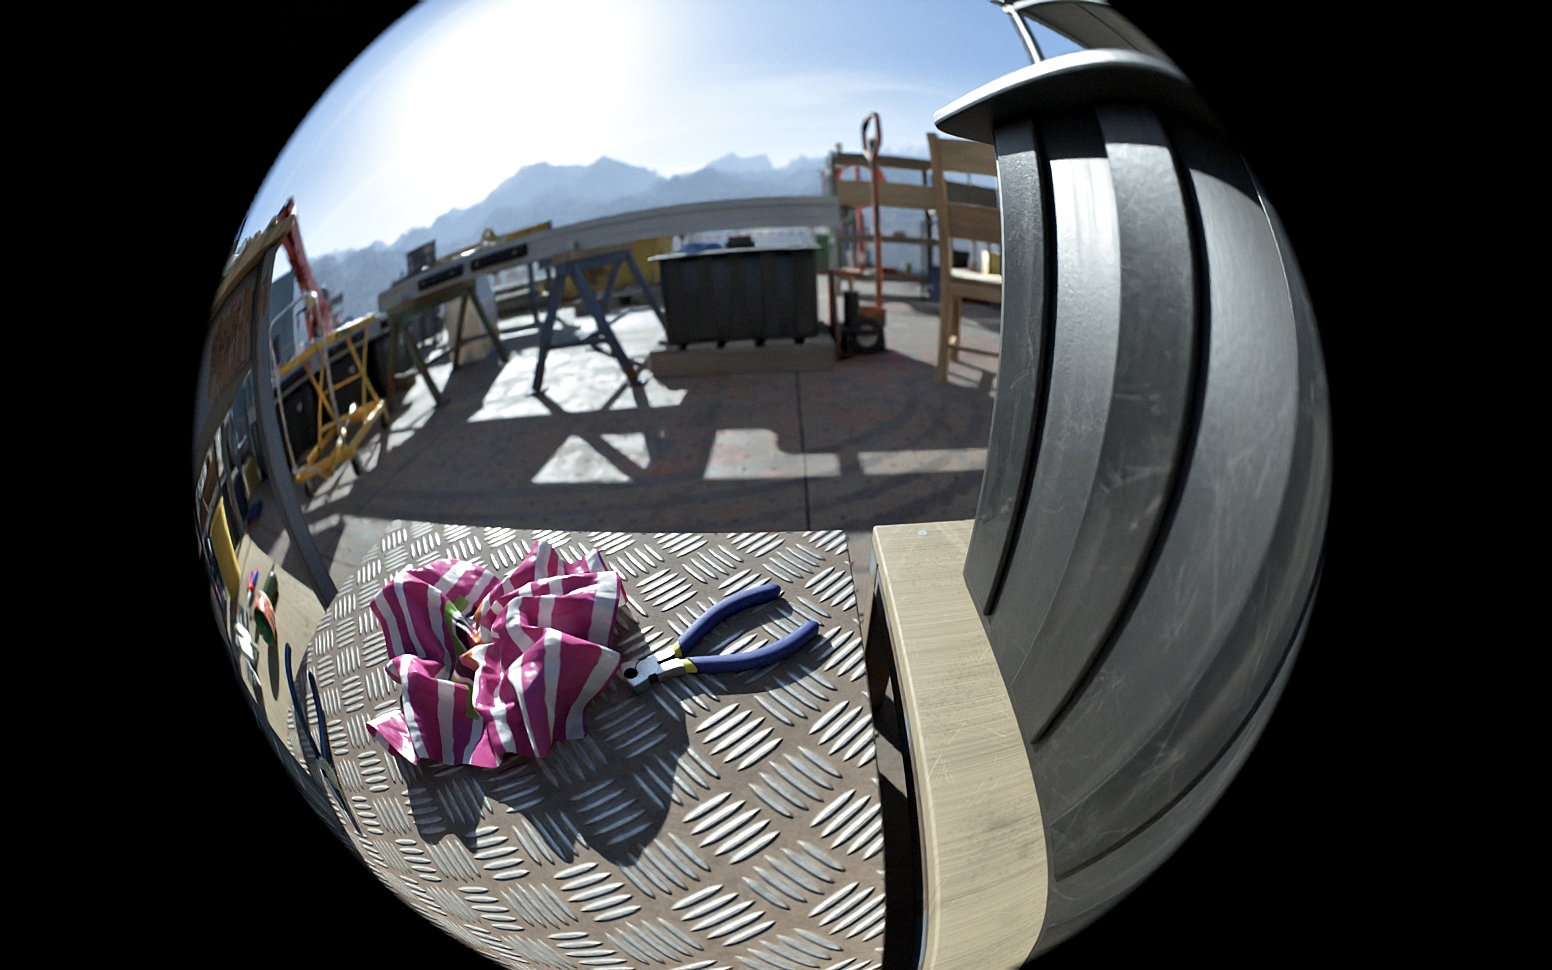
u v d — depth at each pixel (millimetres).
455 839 147
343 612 337
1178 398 118
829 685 318
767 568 446
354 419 1739
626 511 1105
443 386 2428
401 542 480
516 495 1191
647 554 472
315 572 378
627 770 251
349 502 1166
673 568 451
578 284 1785
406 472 1363
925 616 372
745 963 99
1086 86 88
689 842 201
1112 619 162
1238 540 77
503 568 448
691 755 266
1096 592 180
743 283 1921
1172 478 126
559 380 2171
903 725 313
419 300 1972
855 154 3359
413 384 2626
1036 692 226
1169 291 110
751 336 2032
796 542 480
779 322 1999
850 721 287
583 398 1882
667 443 1433
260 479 1437
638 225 1778
